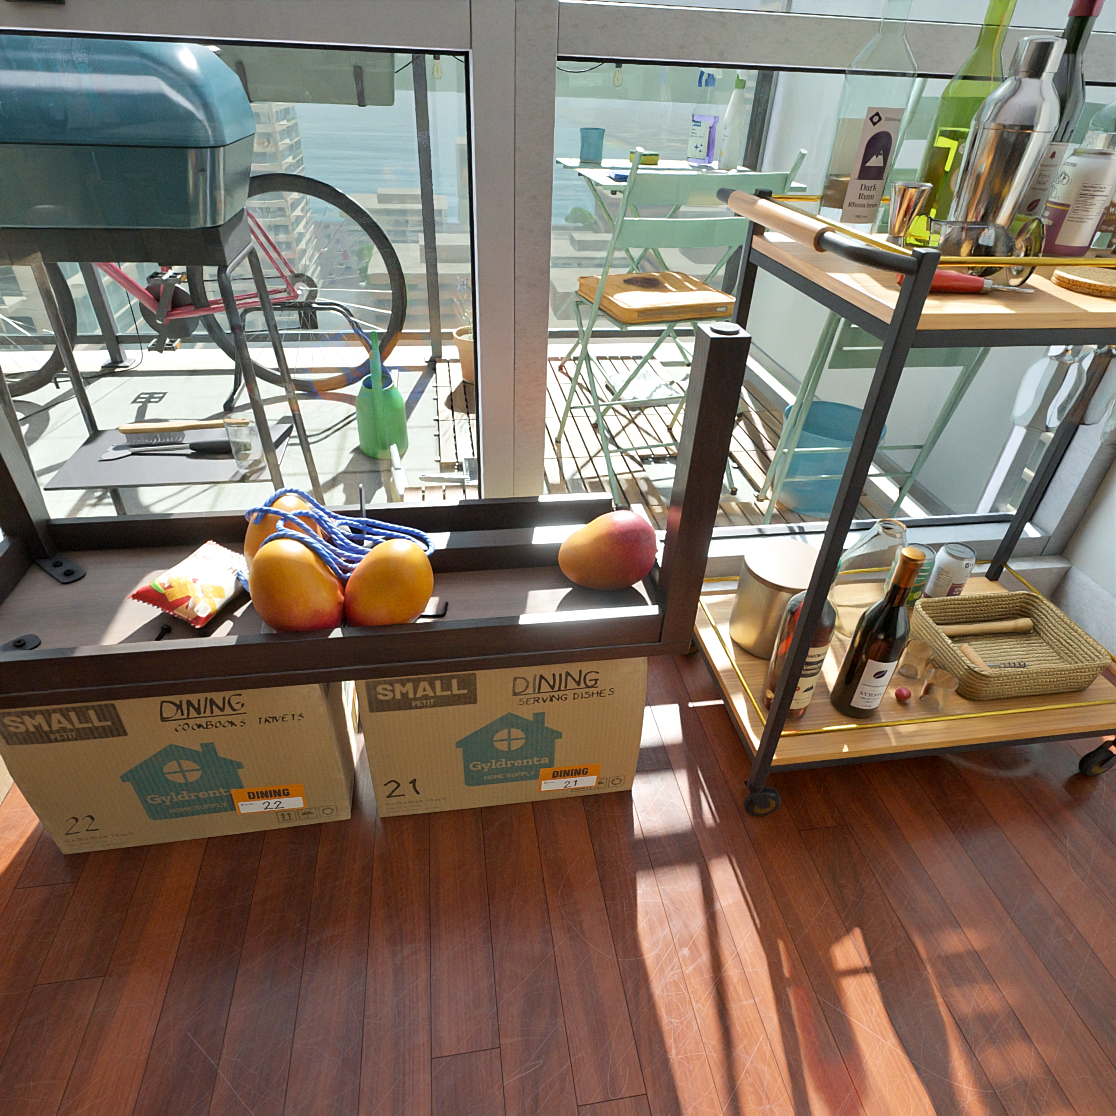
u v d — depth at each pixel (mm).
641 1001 900
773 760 1048
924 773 1215
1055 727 1119
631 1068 839
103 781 956
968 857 1085
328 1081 817
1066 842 1114
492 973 921
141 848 1047
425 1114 795
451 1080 822
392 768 1037
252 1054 836
